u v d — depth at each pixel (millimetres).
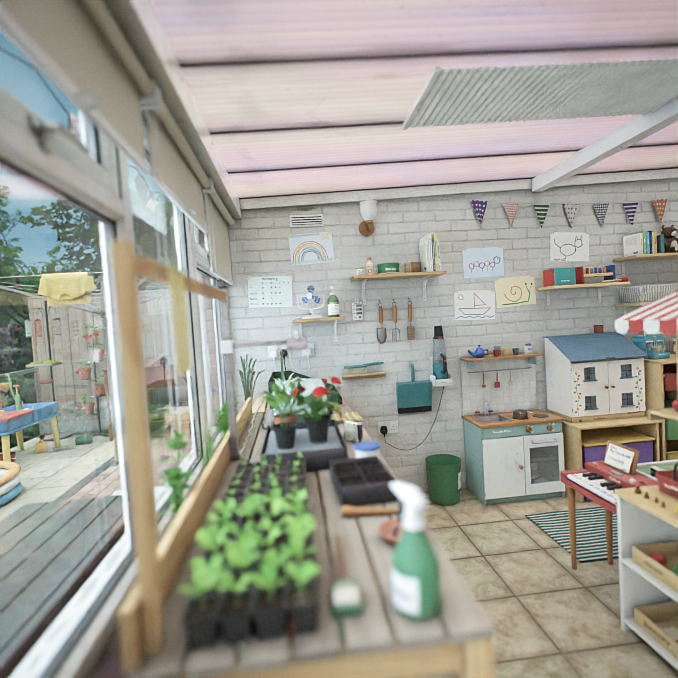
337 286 2978
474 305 3078
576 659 1562
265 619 656
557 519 2577
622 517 1659
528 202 3091
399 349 3037
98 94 927
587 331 3173
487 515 2695
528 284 3112
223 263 2518
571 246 3134
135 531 636
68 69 801
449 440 3097
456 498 2877
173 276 783
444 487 2851
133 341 627
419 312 3041
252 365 2687
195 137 1615
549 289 3009
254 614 722
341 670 657
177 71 1319
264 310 2935
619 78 1666
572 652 1597
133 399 629
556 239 3121
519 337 3122
